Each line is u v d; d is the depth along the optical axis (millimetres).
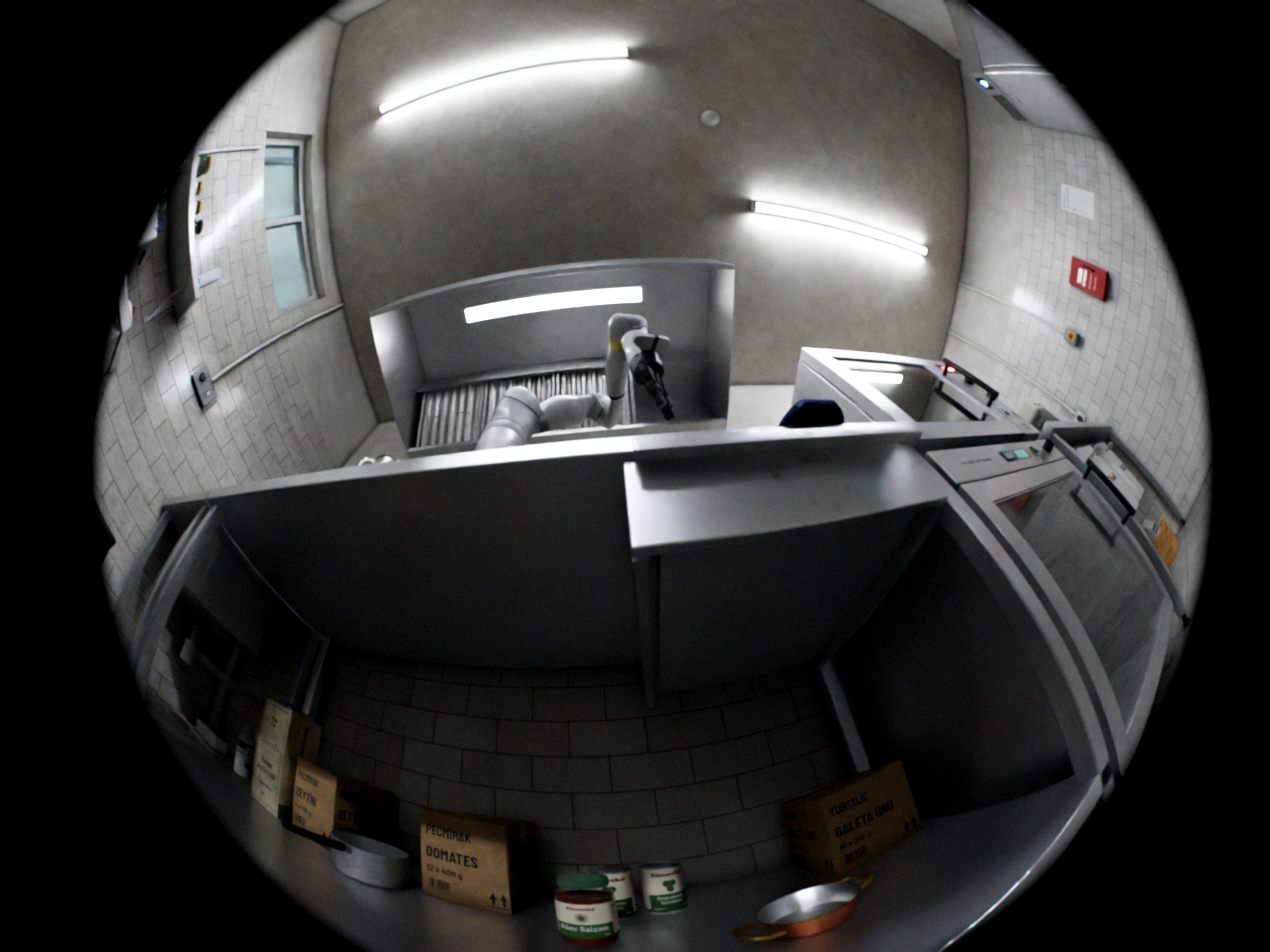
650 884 296
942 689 426
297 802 186
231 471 736
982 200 1256
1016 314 1386
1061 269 830
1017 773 168
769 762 626
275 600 608
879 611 672
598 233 1635
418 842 364
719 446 456
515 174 1338
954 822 196
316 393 1380
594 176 1424
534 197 1446
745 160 1416
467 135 1112
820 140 1302
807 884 244
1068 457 529
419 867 280
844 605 565
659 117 1229
